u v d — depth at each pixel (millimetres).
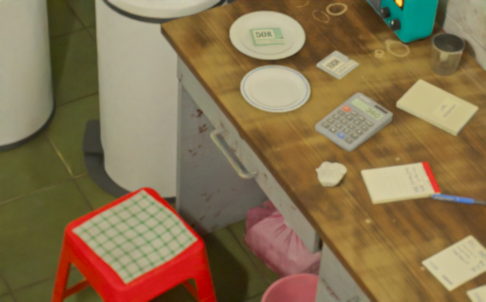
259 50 2795
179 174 3167
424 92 2721
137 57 3119
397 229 2425
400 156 2581
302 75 2751
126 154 3364
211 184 3257
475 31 2815
